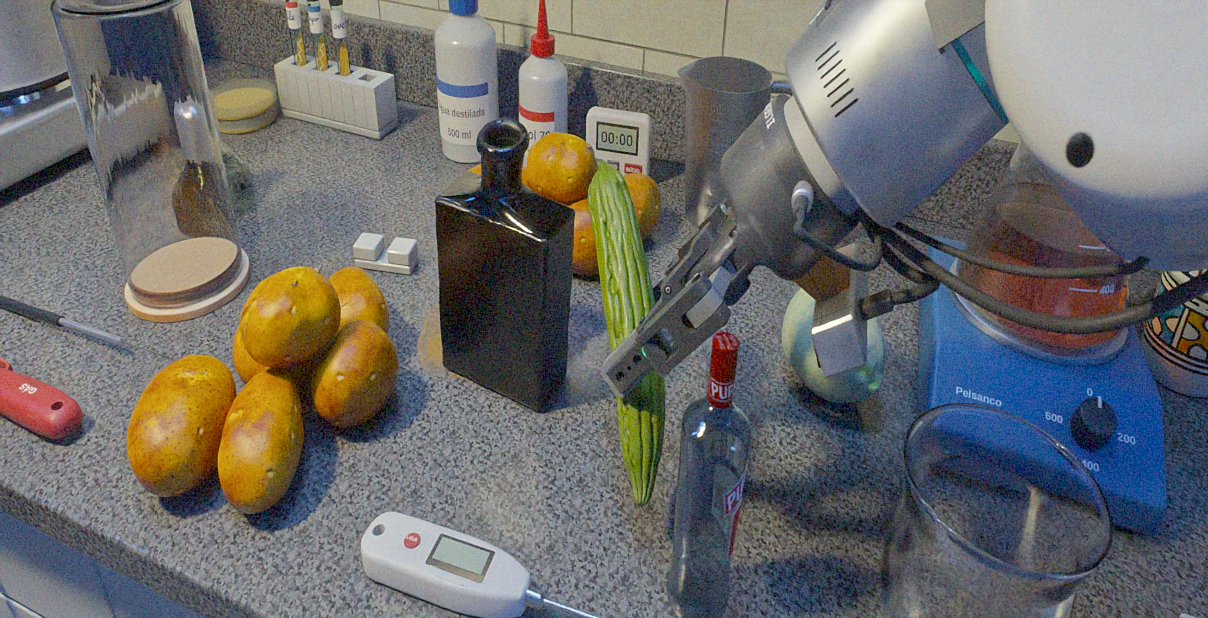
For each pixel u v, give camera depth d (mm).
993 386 552
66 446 551
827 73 372
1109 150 200
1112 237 287
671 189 878
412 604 464
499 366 592
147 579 496
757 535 511
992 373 557
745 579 485
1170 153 191
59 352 629
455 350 610
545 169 707
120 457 545
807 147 396
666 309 419
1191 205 194
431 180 876
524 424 583
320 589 470
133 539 493
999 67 221
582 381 623
